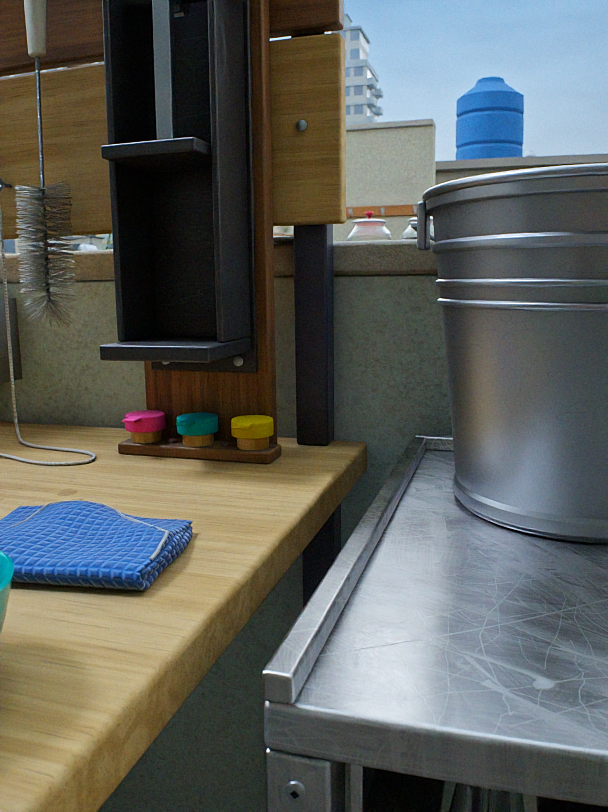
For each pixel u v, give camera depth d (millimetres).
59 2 585
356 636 279
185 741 753
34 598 315
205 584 330
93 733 218
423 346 599
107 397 702
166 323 584
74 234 624
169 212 565
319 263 578
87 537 361
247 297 552
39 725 221
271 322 568
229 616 320
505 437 383
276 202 561
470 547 371
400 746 222
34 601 312
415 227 442
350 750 228
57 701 235
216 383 585
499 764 213
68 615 298
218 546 378
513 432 378
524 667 253
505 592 316
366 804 251
